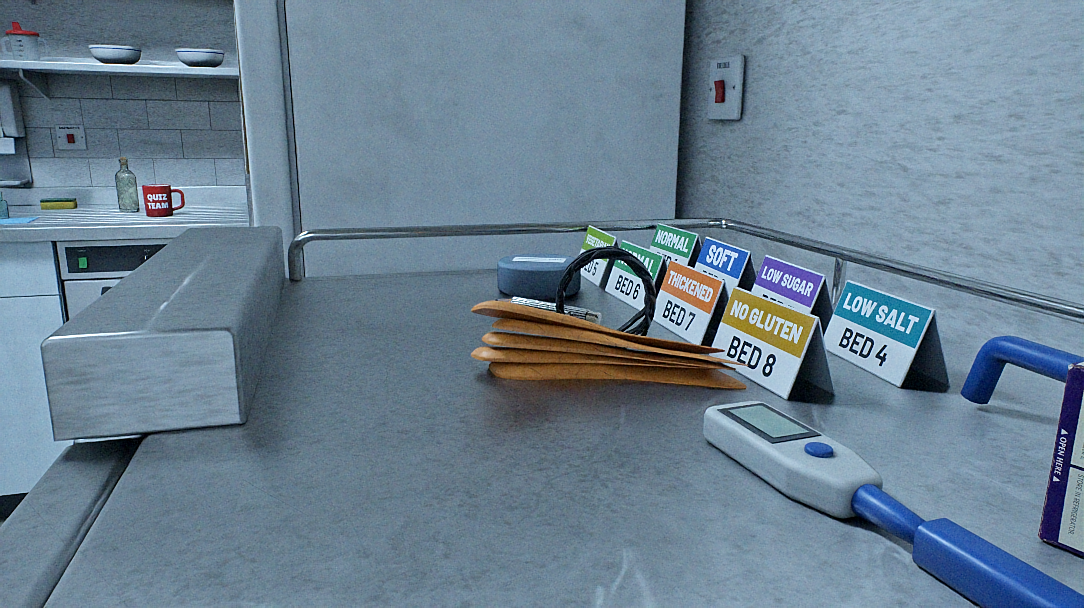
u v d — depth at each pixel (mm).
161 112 2718
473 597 265
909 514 295
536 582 274
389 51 1043
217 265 567
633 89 1144
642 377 487
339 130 1049
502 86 1093
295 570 281
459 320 629
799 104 930
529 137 1119
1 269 2174
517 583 273
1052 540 301
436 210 1108
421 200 1099
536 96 1108
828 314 586
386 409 435
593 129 1142
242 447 385
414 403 445
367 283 769
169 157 2756
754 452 353
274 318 629
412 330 598
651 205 1194
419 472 358
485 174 1115
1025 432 411
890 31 778
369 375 493
